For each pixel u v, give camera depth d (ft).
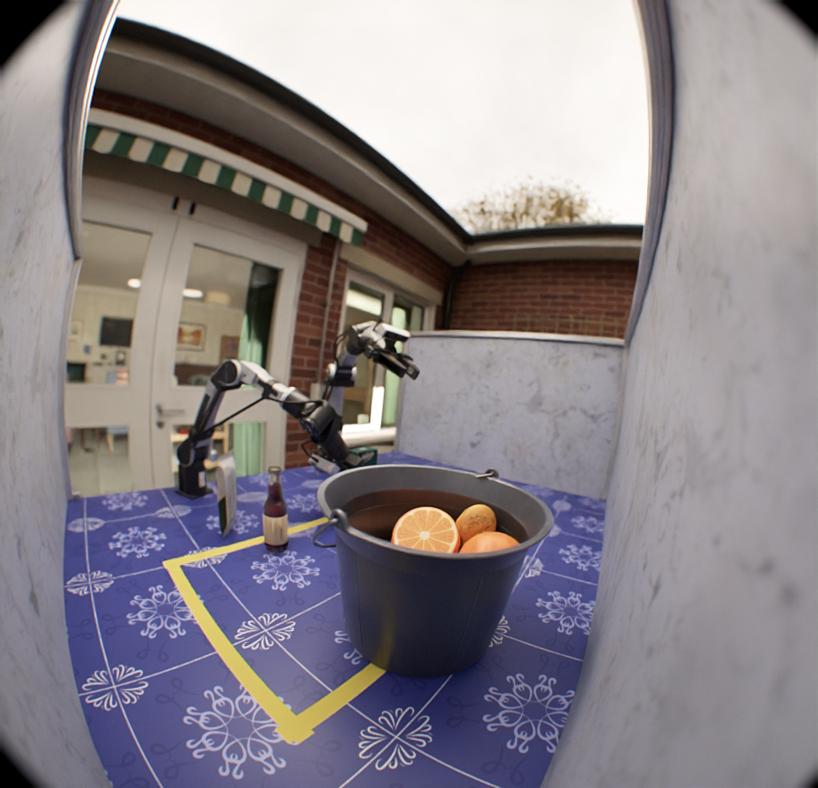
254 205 4.948
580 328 9.038
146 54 1.340
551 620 1.445
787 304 0.180
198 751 0.436
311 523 2.396
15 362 0.507
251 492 2.780
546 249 8.796
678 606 0.369
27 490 0.591
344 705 0.842
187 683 0.700
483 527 1.477
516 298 10.207
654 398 1.173
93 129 1.605
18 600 0.262
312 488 3.191
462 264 11.228
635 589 0.727
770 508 0.194
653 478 0.928
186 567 1.424
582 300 8.950
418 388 5.256
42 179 0.313
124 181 2.729
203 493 2.451
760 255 0.226
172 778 0.279
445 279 11.209
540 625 1.408
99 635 0.667
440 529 1.412
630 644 0.545
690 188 0.470
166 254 3.843
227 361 2.195
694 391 0.577
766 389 0.240
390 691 0.949
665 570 0.516
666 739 0.169
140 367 3.873
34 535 0.567
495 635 1.340
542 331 9.690
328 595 1.541
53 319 1.043
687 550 0.425
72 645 0.516
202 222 4.219
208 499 2.404
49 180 0.369
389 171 6.144
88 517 1.442
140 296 3.640
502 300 10.497
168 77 2.017
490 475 1.729
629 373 2.958
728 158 0.234
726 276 0.360
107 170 2.382
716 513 0.342
